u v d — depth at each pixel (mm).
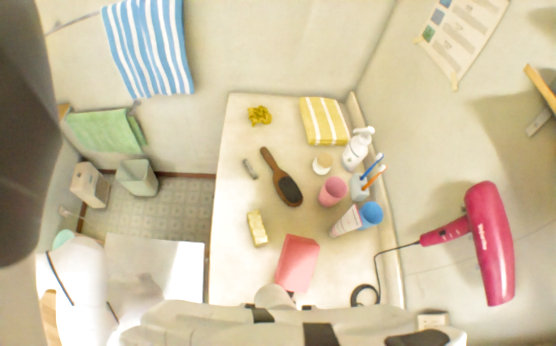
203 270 625
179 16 475
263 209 632
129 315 350
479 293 252
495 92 246
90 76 652
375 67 689
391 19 545
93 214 1198
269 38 659
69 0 319
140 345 81
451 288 331
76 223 1070
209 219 1360
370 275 572
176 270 602
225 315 138
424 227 459
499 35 195
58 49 468
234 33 631
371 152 713
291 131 796
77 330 182
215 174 1460
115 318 285
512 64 188
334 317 138
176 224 1303
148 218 1283
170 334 94
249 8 553
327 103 839
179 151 1212
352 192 686
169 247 634
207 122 1019
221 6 536
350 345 58
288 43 679
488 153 281
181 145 1163
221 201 624
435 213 426
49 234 768
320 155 691
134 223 1245
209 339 67
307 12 572
